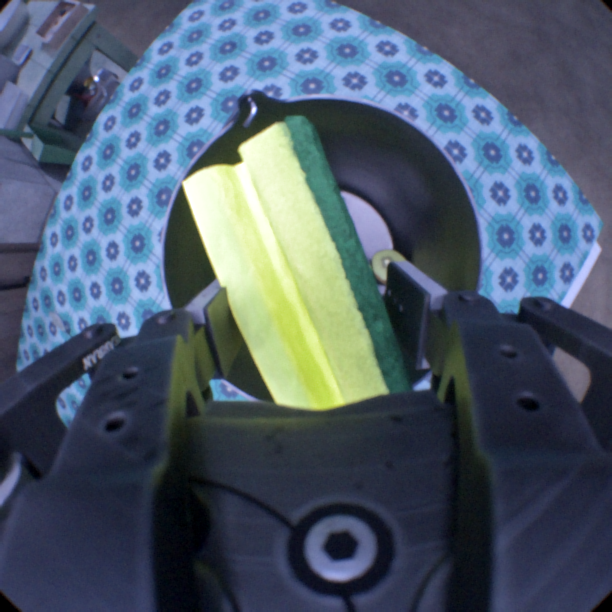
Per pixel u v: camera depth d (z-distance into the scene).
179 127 0.462
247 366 0.318
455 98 0.390
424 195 0.290
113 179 0.496
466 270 0.253
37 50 0.477
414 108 0.406
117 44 0.665
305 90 0.424
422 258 0.352
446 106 0.396
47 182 0.579
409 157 0.263
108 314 0.547
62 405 0.633
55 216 0.533
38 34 0.431
